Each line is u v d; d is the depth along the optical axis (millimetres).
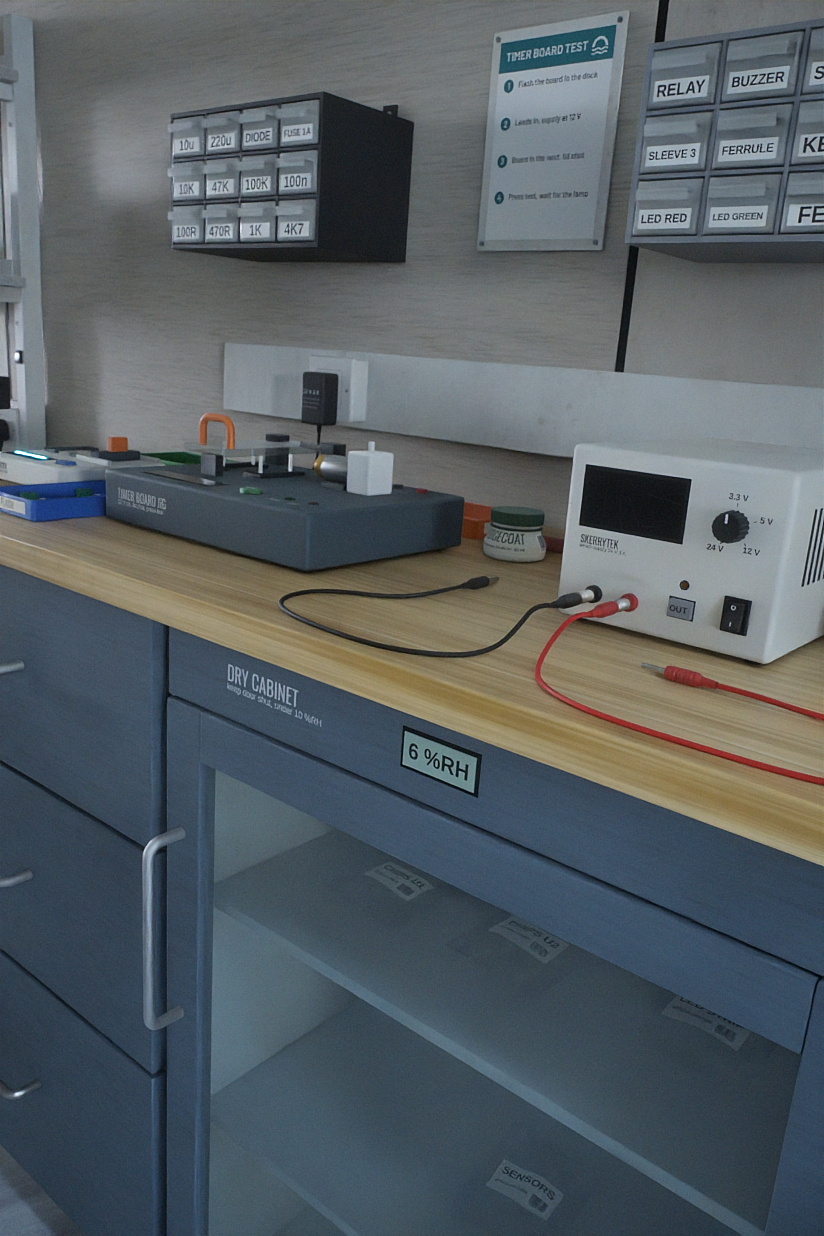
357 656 647
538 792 600
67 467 1146
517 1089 701
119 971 958
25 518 999
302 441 1443
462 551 1000
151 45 1511
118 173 1614
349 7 1258
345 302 1345
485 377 1197
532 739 567
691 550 687
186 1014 892
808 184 841
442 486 1290
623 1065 722
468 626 727
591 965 839
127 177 1601
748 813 489
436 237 1231
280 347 1414
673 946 552
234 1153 1042
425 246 1244
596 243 1085
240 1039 1008
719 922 536
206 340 1542
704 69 902
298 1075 1025
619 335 1097
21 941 1086
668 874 551
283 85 1352
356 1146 939
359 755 696
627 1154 647
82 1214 1101
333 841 1017
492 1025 755
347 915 887
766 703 604
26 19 1674
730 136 858
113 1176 1037
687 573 692
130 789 890
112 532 970
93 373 1753
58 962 1037
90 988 1001
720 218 842
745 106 817
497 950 837
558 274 1131
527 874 611
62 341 1799
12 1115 1180
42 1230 1236
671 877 550
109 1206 1055
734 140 824
